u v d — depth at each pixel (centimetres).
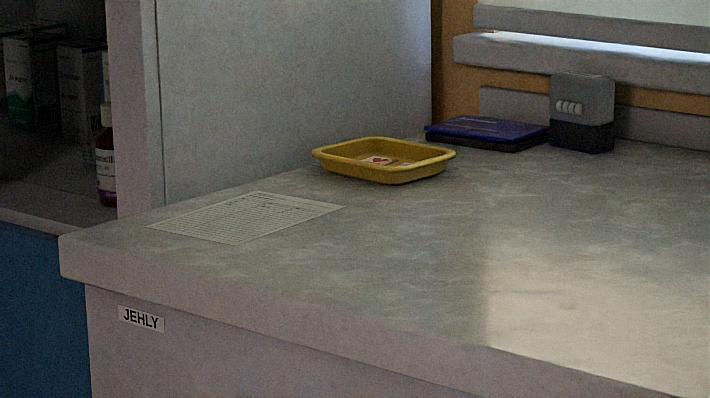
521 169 162.2
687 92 164.7
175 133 158.6
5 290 176.5
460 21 186.3
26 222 174.6
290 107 169.9
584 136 167.7
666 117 169.6
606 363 110.6
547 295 124.6
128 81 156.5
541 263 132.4
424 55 184.7
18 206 177.3
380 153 167.3
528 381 112.1
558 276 129.1
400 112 183.1
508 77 183.5
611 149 169.0
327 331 123.8
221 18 160.8
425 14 183.8
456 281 128.4
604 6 171.3
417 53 183.8
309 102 171.9
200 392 138.3
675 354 111.9
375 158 166.1
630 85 169.3
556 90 169.2
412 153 164.6
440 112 190.9
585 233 140.3
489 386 114.5
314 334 124.8
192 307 133.4
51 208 176.2
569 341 114.8
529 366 111.8
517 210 147.8
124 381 144.8
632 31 168.7
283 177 161.2
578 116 167.7
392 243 138.7
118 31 156.0
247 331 133.0
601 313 120.4
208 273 131.8
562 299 123.6
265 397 133.2
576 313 120.5
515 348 113.7
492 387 114.3
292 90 169.8
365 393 125.7
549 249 136.1
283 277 130.3
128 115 157.5
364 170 158.3
